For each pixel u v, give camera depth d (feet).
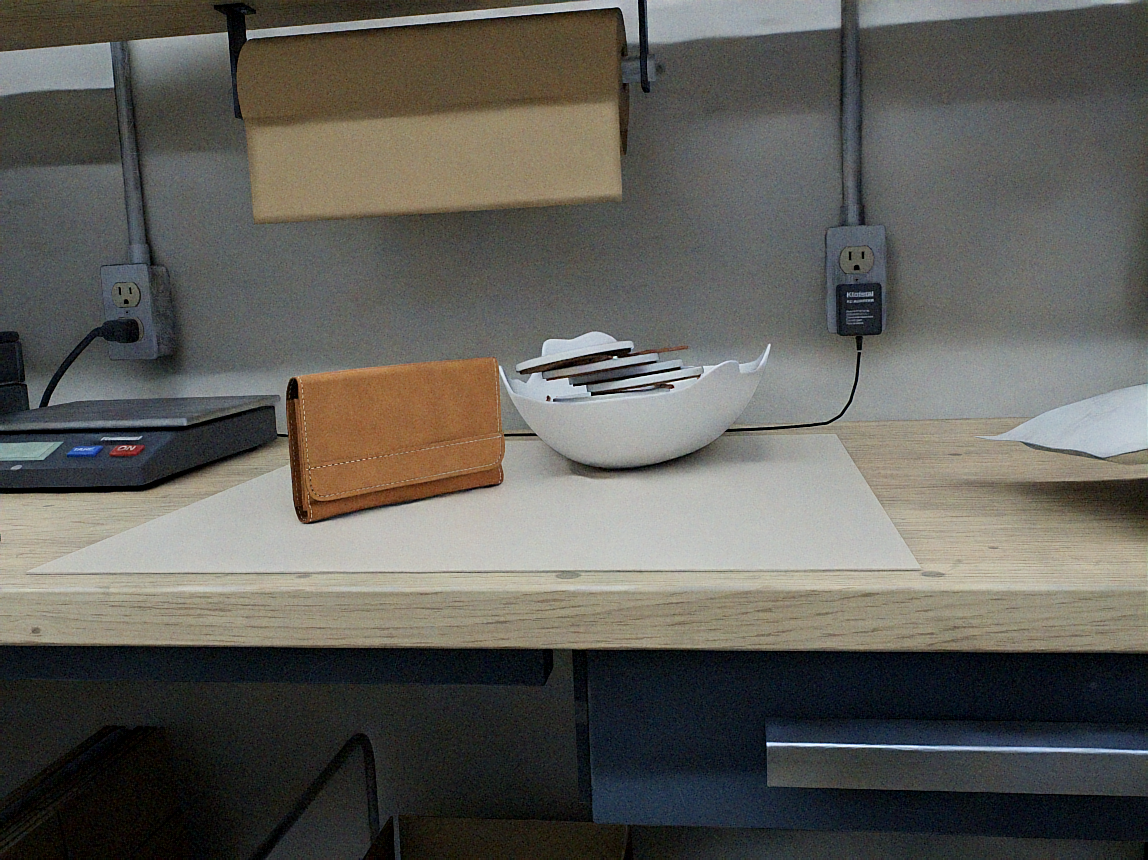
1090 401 2.305
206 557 2.158
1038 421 2.367
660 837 4.133
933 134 3.639
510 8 3.792
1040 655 1.840
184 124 4.029
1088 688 1.836
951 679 1.868
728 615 1.812
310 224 4.008
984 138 3.617
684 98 3.745
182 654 2.067
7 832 3.270
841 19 3.587
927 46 3.604
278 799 4.357
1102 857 3.888
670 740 1.960
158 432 3.168
